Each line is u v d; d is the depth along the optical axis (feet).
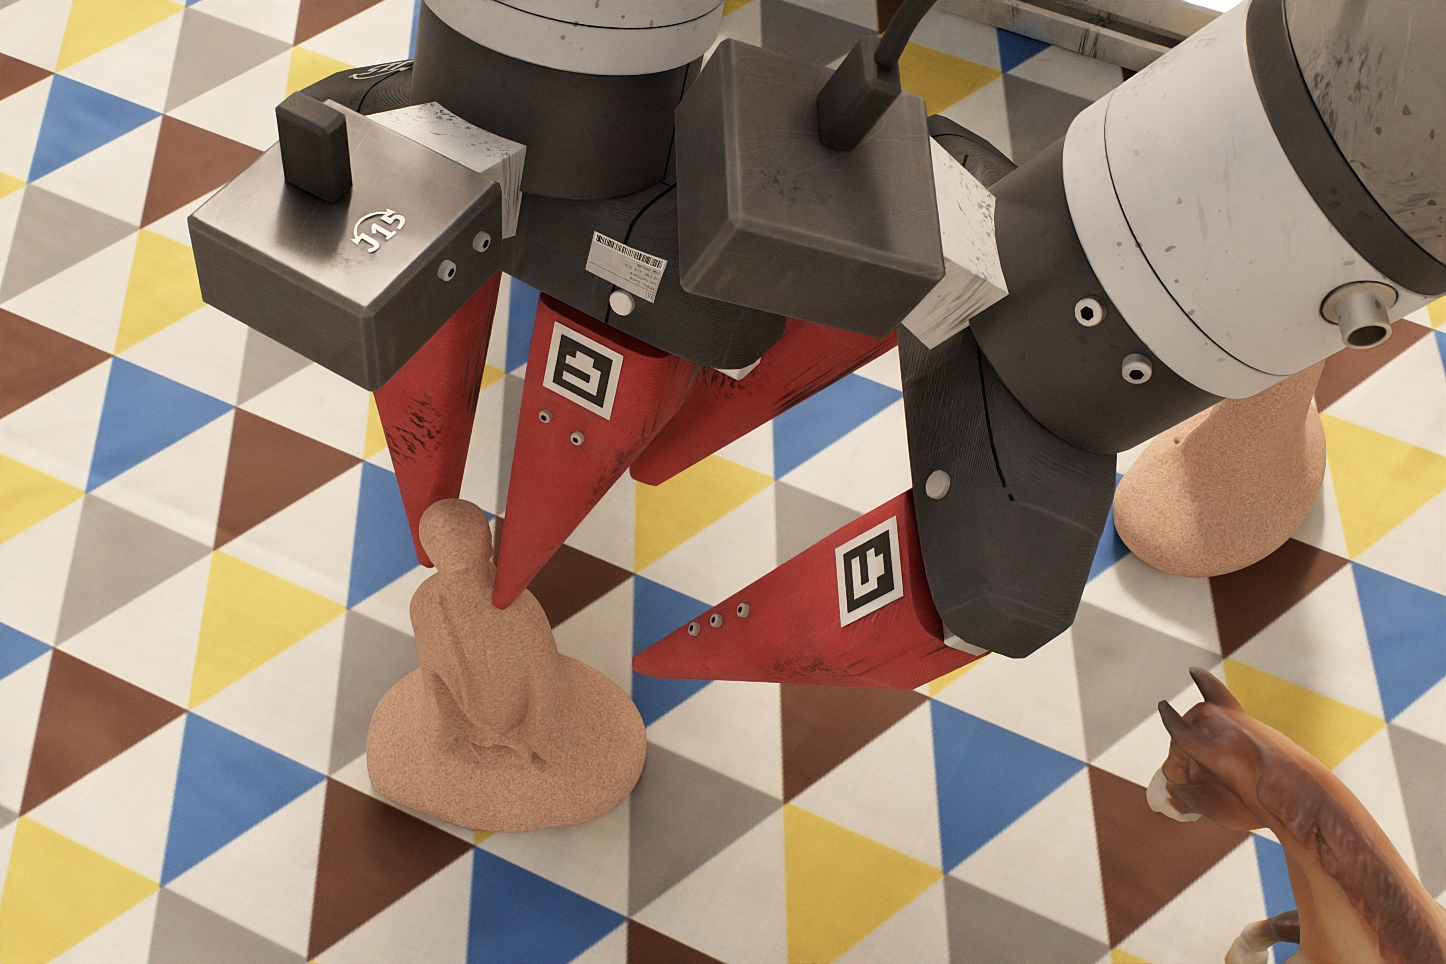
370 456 2.055
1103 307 1.111
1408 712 1.864
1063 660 1.903
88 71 2.380
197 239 1.129
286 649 1.929
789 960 1.742
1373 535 1.975
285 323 1.140
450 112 1.250
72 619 1.953
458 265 1.158
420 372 1.468
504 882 1.789
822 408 2.077
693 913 1.768
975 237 1.144
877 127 1.113
